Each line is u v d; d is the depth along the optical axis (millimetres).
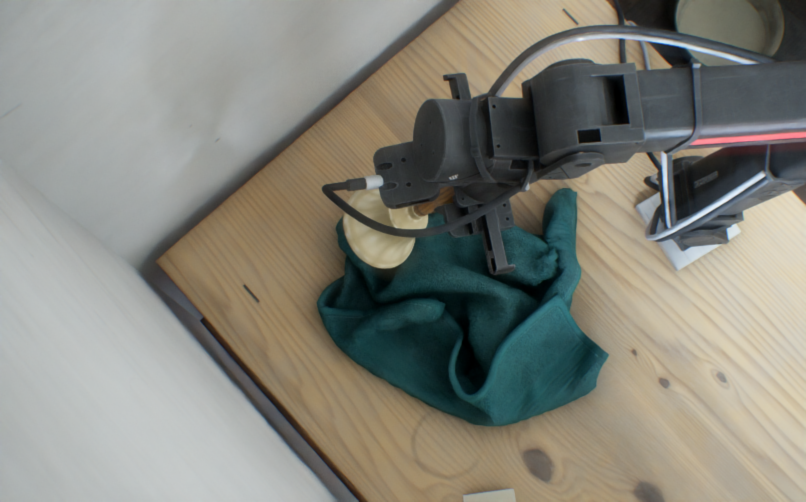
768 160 1075
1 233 599
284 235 1360
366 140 1379
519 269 1293
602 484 1314
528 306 1300
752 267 1356
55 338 498
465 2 1409
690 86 909
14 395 351
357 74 1408
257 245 1358
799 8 2080
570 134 892
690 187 1205
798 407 1329
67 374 457
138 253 1343
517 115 943
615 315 1346
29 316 483
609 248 1359
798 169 1053
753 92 913
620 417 1326
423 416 1325
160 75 1014
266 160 1416
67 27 837
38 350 442
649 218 1353
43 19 805
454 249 1317
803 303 1349
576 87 897
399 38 1414
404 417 1325
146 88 1015
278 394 1329
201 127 1180
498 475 1315
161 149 1149
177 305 1577
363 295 1342
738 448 1321
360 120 1383
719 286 1352
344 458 1317
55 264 706
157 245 1370
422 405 1328
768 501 1311
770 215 1367
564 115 896
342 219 1330
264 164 1423
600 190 1371
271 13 1082
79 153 1019
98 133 1015
